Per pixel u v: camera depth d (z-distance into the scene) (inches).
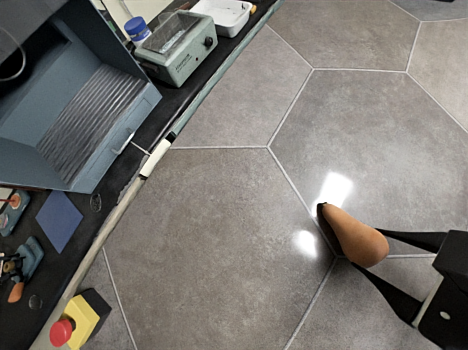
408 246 9.85
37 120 14.77
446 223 9.80
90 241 14.70
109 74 16.78
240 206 12.11
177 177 13.36
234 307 10.40
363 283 9.73
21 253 14.01
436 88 12.46
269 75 14.87
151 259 11.91
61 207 15.58
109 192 15.39
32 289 13.82
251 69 15.32
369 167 11.59
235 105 14.44
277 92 14.26
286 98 13.99
